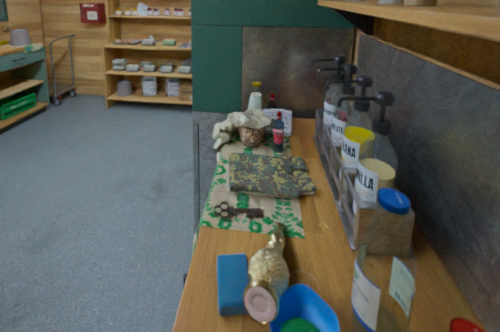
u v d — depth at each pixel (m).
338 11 1.024
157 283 1.378
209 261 0.589
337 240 0.642
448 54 0.628
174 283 1.379
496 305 0.454
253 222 0.690
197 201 1.504
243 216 0.708
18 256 1.511
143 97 3.436
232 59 1.338
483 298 0.481
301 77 1.307
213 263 0.585
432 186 0.632
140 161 2.378
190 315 0.489
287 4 1.258
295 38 1.280
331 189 0.803
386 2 0.653
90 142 2.672
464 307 0.506
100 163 2.344
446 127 0.591
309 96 1.318
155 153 2.499
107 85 3.411
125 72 3.351
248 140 0.975
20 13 3.493
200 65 1.365
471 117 0.522
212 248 0.619
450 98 0.582
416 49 0.760
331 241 0.640
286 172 0.866
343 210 0.725
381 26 0.992
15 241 1.602
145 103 3.632
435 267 0.580
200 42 1.345
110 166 2.305
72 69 3.791
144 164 2.337
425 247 0.626
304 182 0.827
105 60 3.351
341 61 0.965
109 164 2.332
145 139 2.737
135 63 3.756
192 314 0.491
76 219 1.762
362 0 0.887
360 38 1.135
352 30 1.240
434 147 0.630
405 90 0.765
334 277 0.558
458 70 0.594
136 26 3.662
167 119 3.177
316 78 1.299
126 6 3.650
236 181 0.789
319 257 0.600
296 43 1.283
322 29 1.256
